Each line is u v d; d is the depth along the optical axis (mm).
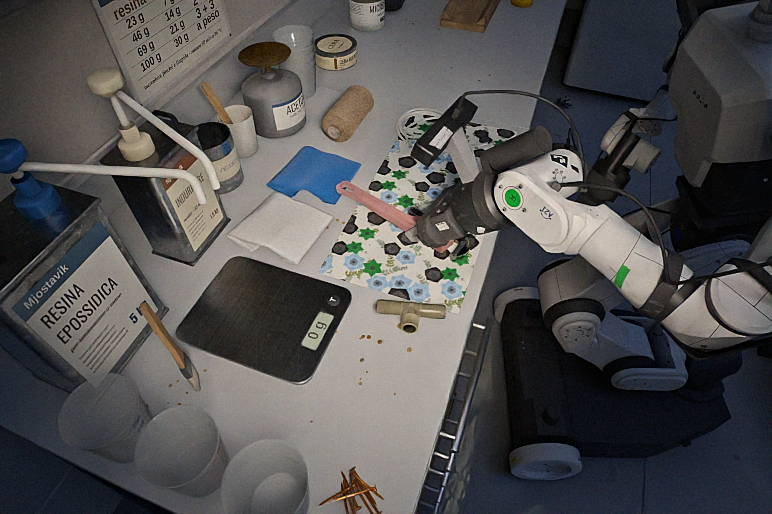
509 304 1597
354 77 1176
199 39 980
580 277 1100
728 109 659
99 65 783
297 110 993
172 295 748
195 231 765
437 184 916
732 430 1496
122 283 621
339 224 849
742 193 758
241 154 963
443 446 1475
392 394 643
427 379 657
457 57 1243
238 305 714
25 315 495
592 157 2402
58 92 726
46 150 733
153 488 562
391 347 689
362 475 575
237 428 611
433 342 694
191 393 642
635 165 1056
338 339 698
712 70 694
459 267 784
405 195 896
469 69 1203
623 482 1399
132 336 665
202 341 674
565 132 2540
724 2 800
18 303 484
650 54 2489
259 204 882
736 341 496
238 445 597
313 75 1183
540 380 1412
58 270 521
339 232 836
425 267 784
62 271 527
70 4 704
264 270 758
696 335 500
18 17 637
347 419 620
